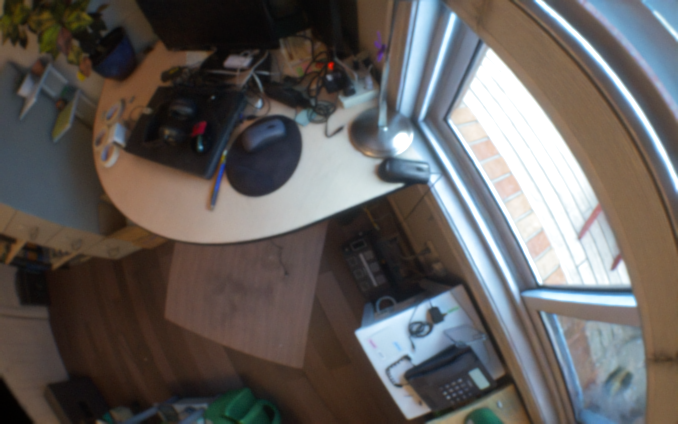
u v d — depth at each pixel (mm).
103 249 954
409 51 467
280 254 1247
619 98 152
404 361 630
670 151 125
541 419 431
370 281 1130
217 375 983
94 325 946
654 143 141
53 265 881
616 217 180
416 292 1203
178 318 1083
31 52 299
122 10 573
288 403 960
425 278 1228
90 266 1112
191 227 555
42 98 497
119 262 1158
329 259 1253
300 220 572
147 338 1004
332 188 599
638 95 139
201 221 562
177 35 595
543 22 176
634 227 160
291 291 1188
